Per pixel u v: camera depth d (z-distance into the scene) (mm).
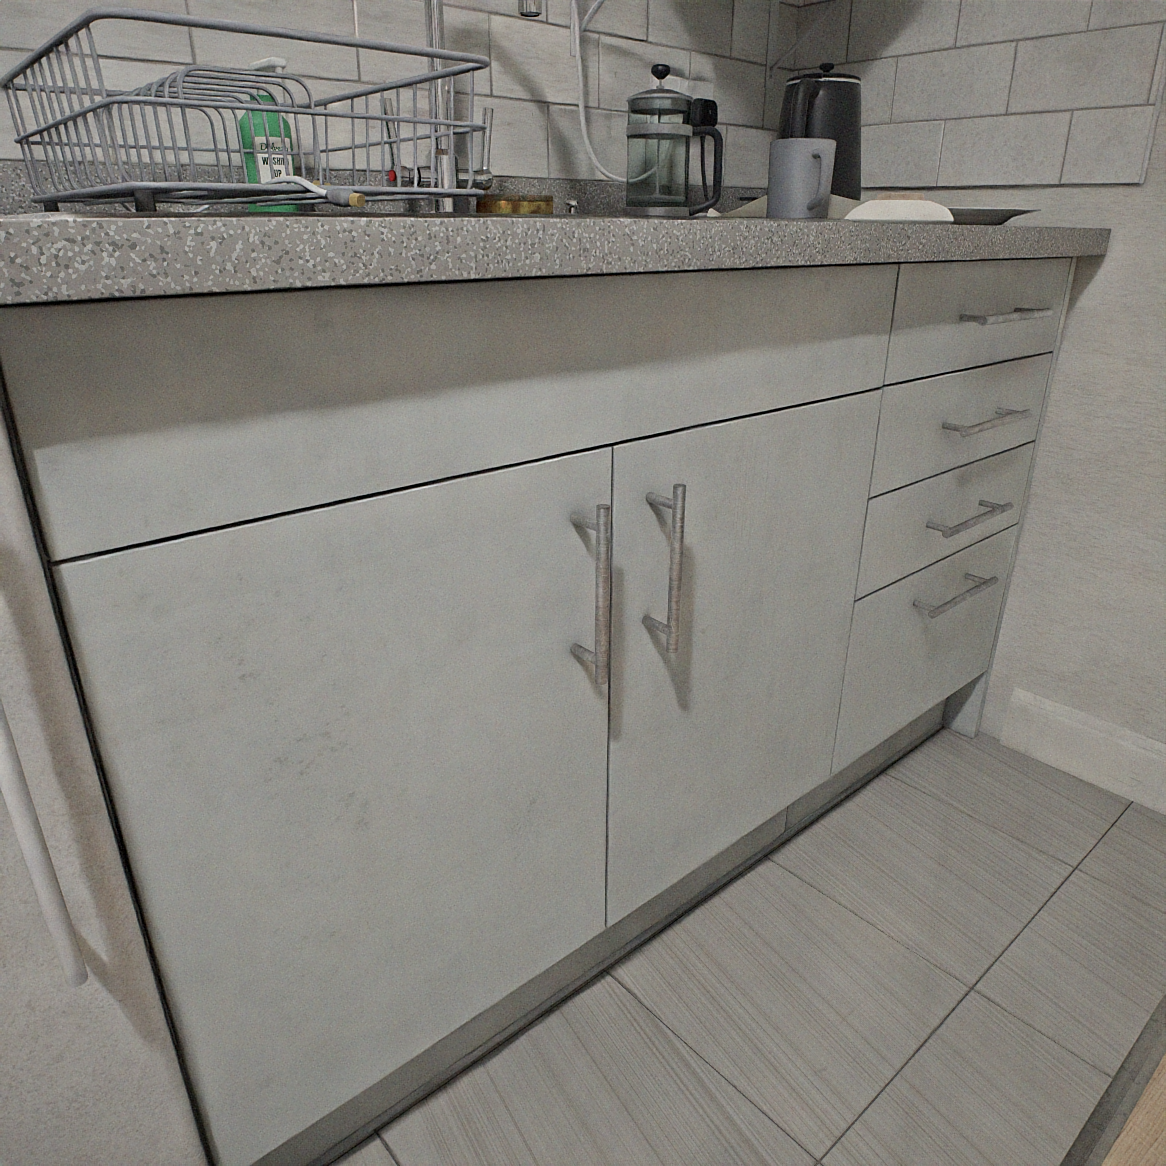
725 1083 954
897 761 1535
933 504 1196
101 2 863
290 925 671
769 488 923
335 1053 745
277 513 564
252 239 465
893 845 1325
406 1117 915
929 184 1428
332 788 659
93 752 549
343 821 675
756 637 994
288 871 654
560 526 736
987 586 1305
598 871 924
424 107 1124
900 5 1385
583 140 1304
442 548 660
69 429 468
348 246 501
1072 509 1397
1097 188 1250
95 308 459
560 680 794
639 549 812
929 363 1073
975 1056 983
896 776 1492
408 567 645
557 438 704
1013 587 1507
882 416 1035
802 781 1182
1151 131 1174
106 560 501
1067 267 1264
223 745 587
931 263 1006
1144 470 1301
